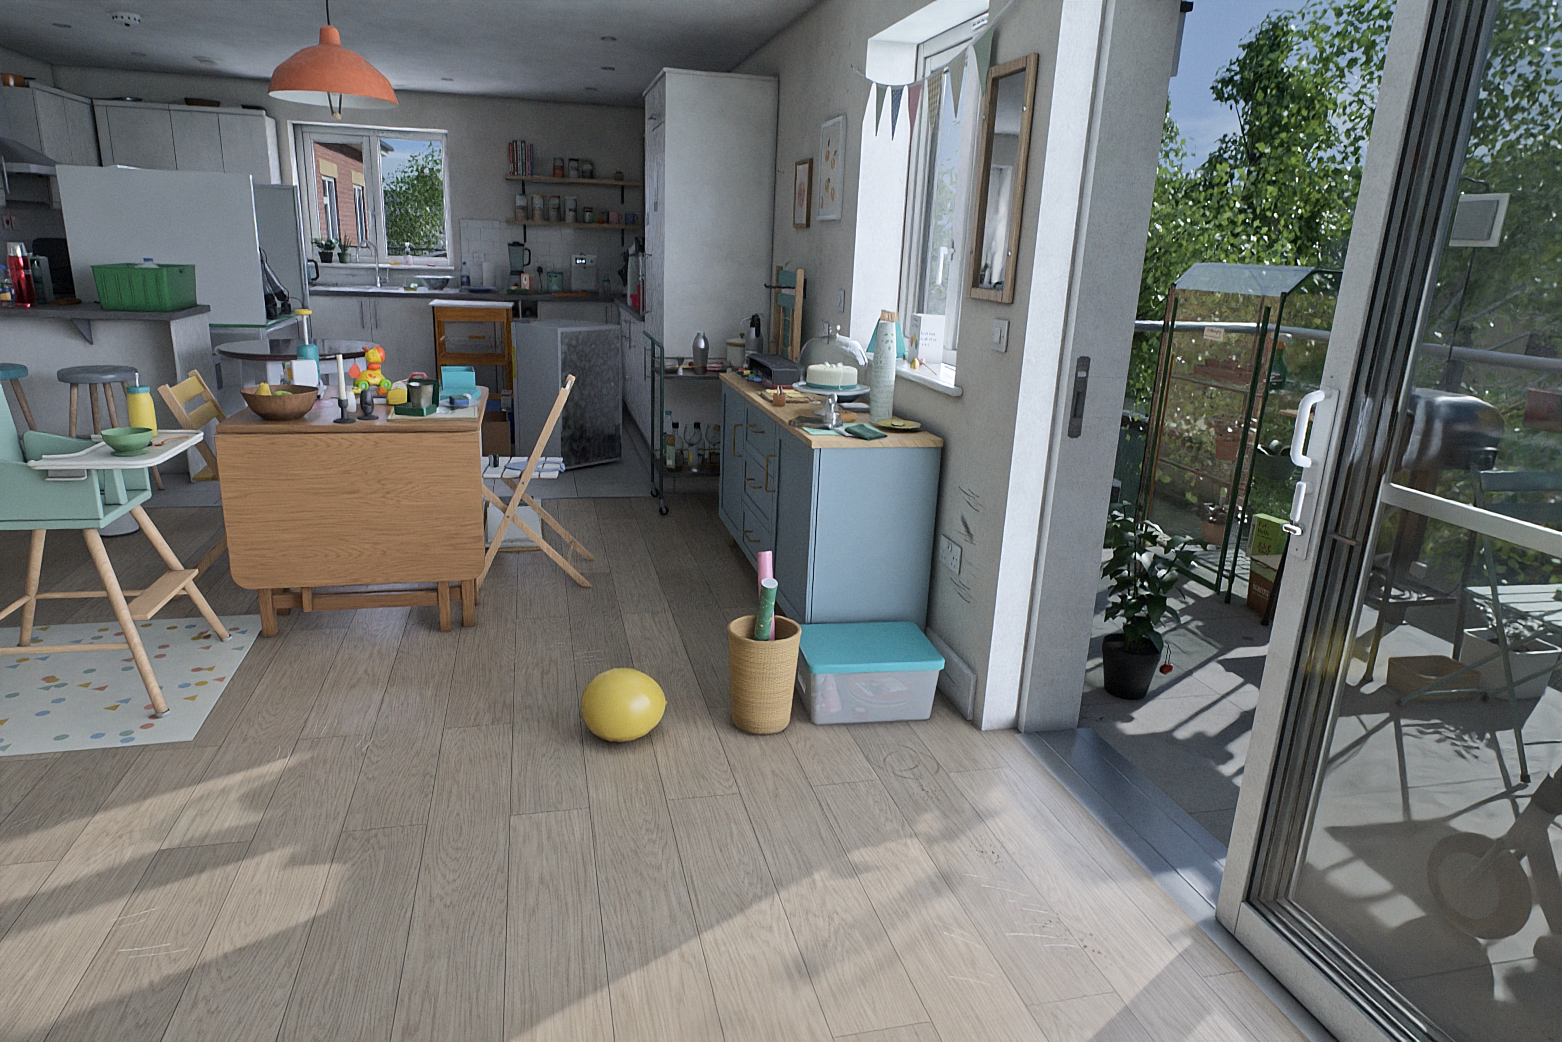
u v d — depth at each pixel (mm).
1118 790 2557
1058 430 2605
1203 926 2052
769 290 5195
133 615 2719
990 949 1960
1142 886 2176
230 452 3029
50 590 3633
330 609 3292
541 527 4639
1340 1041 1749
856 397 3608
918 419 3256
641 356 6198
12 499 2598
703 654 3303
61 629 3287
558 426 5650
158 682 2940
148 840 2196
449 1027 1715
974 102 3239
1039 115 2434
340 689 2949
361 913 1990
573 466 5780
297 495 3112
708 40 5120
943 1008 1803
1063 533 2683
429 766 2546
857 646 2912
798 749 2707
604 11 4557
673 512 5006
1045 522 2685
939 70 2959
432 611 3580
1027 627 2791
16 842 2171
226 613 3486
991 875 2193
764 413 3548
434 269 7782
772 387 3802
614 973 1856
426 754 2603
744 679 2727
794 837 2304
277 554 3149
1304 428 1722
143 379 5214
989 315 2730
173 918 1954
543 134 7723
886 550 3083
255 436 3033
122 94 6995
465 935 1940
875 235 3841
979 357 2799
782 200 4909
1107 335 2543
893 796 2494
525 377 5771
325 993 1779
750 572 4143
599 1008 1770
